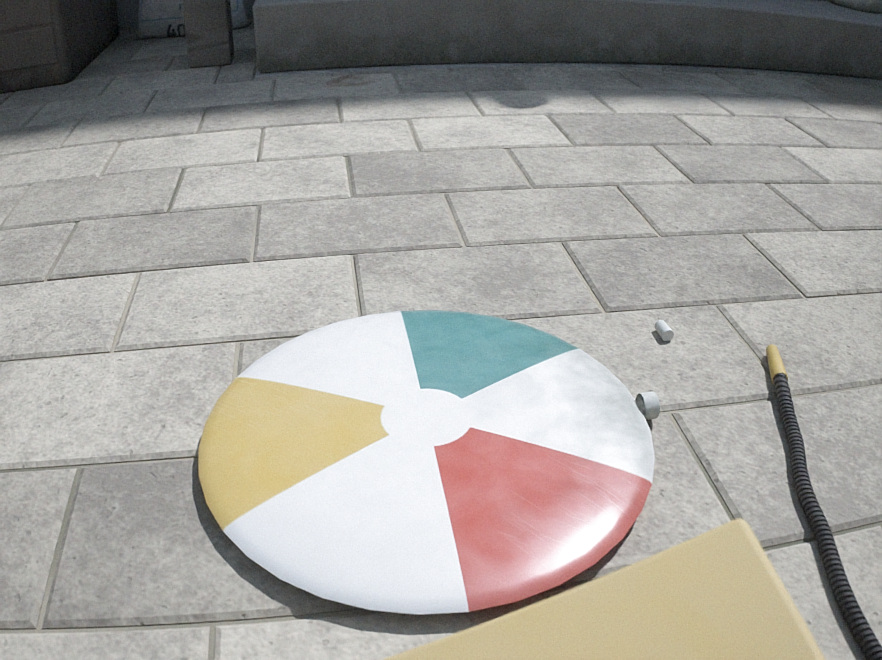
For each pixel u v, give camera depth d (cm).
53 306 73.4
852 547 48.3
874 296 77.2
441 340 65.1
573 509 49.3
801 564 47.3
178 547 48.4
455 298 75.0
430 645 33.4
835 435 58.2
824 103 143.0
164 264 80.5
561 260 82.0
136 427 58.3
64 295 75.2
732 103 136.9
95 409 60.0
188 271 79.3
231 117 123.5
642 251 84.2
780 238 88.1
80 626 42.9
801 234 89.4
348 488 50.3
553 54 154.7
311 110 125.9
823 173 108.2
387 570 45.2
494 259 81.9
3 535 48.2
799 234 89.4
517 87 139.0
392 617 44.5
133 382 63.1
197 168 104.2
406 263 80.8
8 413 59.2
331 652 42.3
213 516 50.8
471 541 46.9
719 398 62.4
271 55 145.6
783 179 104.8
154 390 62.3
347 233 86.7
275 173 102.1
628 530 50.4
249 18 200.9
